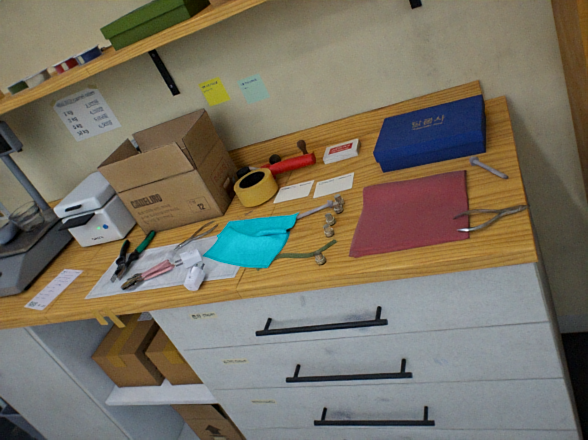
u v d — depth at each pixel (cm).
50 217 158.5
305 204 118.9
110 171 130.7
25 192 192.1
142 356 145.0
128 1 135.4
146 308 114.0
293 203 121.8
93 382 151.6
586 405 140.0
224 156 139.6
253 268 105.4
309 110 140.0
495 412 105.4
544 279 112.5
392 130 118.7
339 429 125.0
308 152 139.4
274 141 146.1
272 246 109.0
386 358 104.6
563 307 156.1
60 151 174.6
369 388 112.1
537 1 109.9
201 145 129.6
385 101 132.5
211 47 136.8
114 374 152.2
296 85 136.6
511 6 111.8
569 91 113.9
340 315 100.7
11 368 153.8
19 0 144.1
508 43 116.4
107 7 138.1
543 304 85.6
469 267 83.1
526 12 111.7
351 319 100.5
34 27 148.1
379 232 96.6
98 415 156.7
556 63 116.1
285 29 128.4
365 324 93.9
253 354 116.2
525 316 88.2
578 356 152.7
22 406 168.1
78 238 150.5
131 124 159.4
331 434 127.3
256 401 127.4
